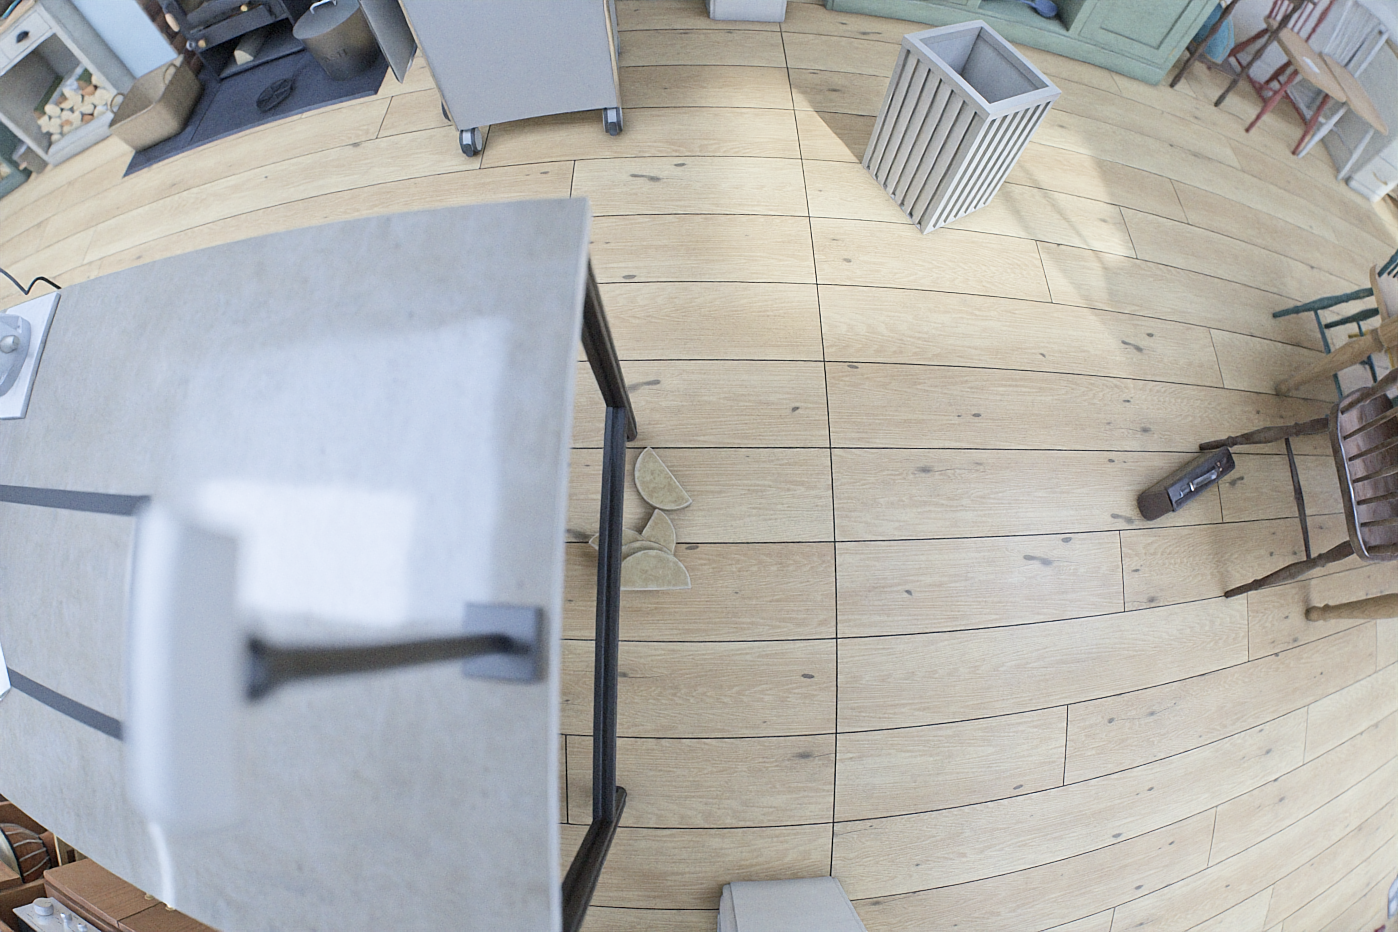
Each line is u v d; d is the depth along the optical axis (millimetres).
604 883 1030
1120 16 1302
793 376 1261
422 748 434
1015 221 1359
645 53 1505
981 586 1155
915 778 1069
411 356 511
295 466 489
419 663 286
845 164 1394
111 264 1421
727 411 1246
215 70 1542
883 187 1370
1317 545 1138
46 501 486
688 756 1092
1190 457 1208
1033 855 1010
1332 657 1055
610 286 1316
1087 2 1289
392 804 422
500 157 1417
